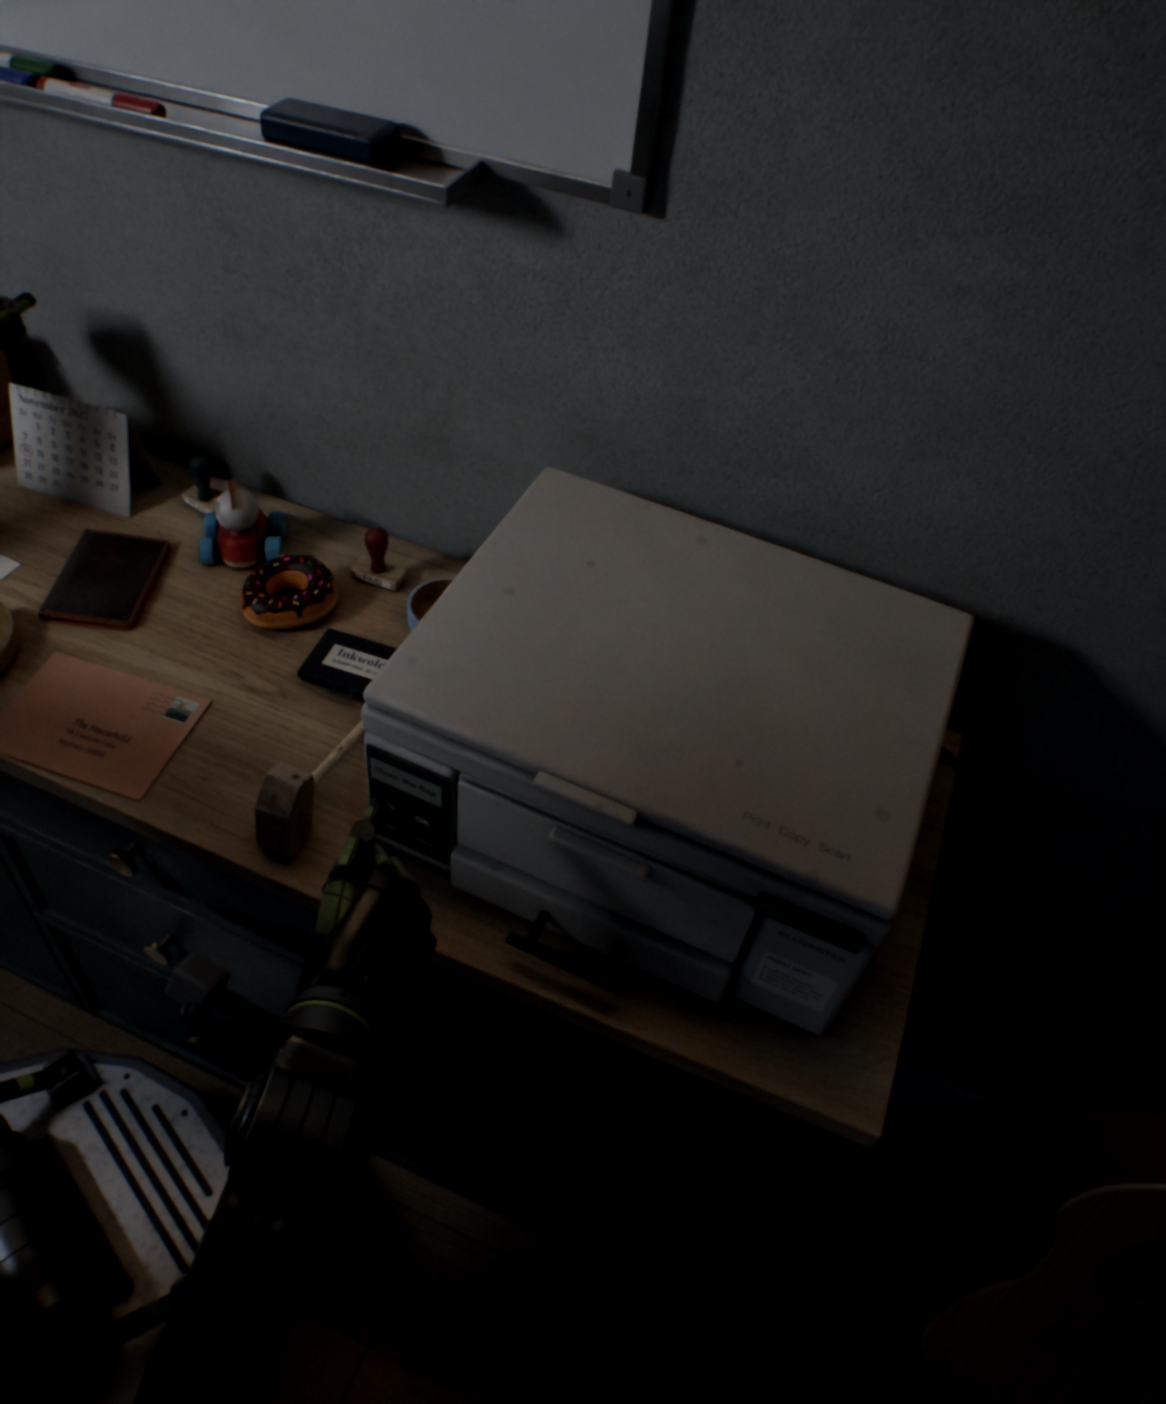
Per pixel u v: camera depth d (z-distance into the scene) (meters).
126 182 1.077
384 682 0.825
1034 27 0.694
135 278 1.160
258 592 1.117
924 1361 1.337
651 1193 1.141
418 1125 1.288
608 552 0.951
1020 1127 1.578
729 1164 1.012
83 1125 1.298
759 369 0.946
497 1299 1.427
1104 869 1.180
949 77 0.734
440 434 1.142
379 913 0.696
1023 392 0.864
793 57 0.765
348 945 0.677
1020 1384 1.225
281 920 1.037
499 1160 1.259
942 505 0.963
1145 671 0.991
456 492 1.189
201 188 1.047
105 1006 1.485
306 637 1.128
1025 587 0.984
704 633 0.890
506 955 0.897
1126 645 0.981
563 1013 0.880
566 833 0.807
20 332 1.123
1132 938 1.235
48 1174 1.219
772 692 0.851
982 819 1.204
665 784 0.779
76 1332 1.057
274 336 1.140
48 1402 1.098
